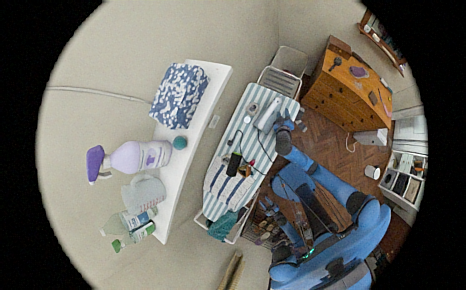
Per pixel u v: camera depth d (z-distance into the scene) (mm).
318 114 1360
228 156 833
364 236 163
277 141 504
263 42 699
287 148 463
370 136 755
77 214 109
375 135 659
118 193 300
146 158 262
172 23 184
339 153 1291
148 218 349
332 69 541
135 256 465
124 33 102
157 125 366
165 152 321
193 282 548
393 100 336
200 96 301
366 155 1108
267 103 745
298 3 322
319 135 1380
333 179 459
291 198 1294
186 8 168
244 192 833
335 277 110
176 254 757
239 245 1170
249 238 1337
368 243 142
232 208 872
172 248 797
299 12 420
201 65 303
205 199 939
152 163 291
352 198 321
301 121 1440
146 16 109
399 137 585
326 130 1340
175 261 681
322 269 209
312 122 1398
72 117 88
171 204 372
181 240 935
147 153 261
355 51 401
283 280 269
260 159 787
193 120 319
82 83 82
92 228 166
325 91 820
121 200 320
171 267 604
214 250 986
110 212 268
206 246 999
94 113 150
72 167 110
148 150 263
